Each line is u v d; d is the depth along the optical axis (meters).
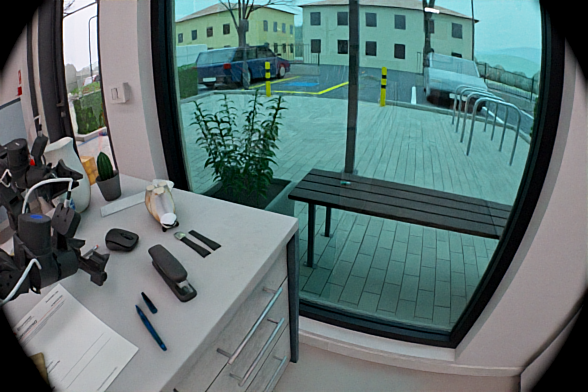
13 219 0.455
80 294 0.424
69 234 0.337
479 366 0.794
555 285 0.533
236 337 0.529
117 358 0.317
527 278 0.578
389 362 0.960
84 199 0.691
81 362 0.288
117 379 0.283
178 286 0.470
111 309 0.408
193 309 0.435
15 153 0.369
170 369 0.322
